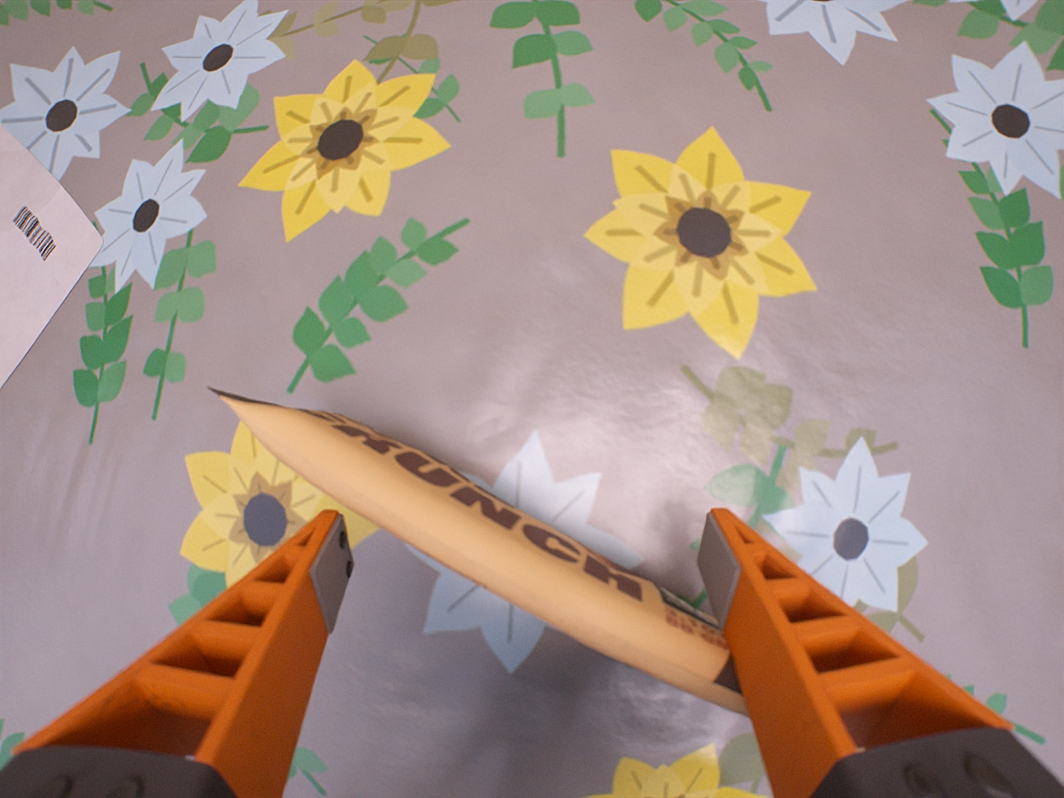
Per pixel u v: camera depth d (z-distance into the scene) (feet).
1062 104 0.548
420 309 0.574
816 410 0.529
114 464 0.585
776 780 0.243
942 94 0.563
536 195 0.581
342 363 0.573
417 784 0.510
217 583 0.554
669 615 0.356
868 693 0.234
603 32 0.606
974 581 0.488
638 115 0.585
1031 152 0.543
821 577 0.507
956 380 0.518
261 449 0.569
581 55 0.603
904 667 0.232
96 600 0.565
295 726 0.274
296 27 0.651
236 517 0.562
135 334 0.604
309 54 0.640
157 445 0.582
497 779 0.505
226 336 0.590
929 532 0.501
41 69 0.691
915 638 0.487
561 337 0.558
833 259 0.547
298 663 0.293
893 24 0.581
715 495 0.527
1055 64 0.556
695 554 0.521
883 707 0.243
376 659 0.531
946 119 0.558
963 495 0.502
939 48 0.572
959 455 0.508
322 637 0.338
